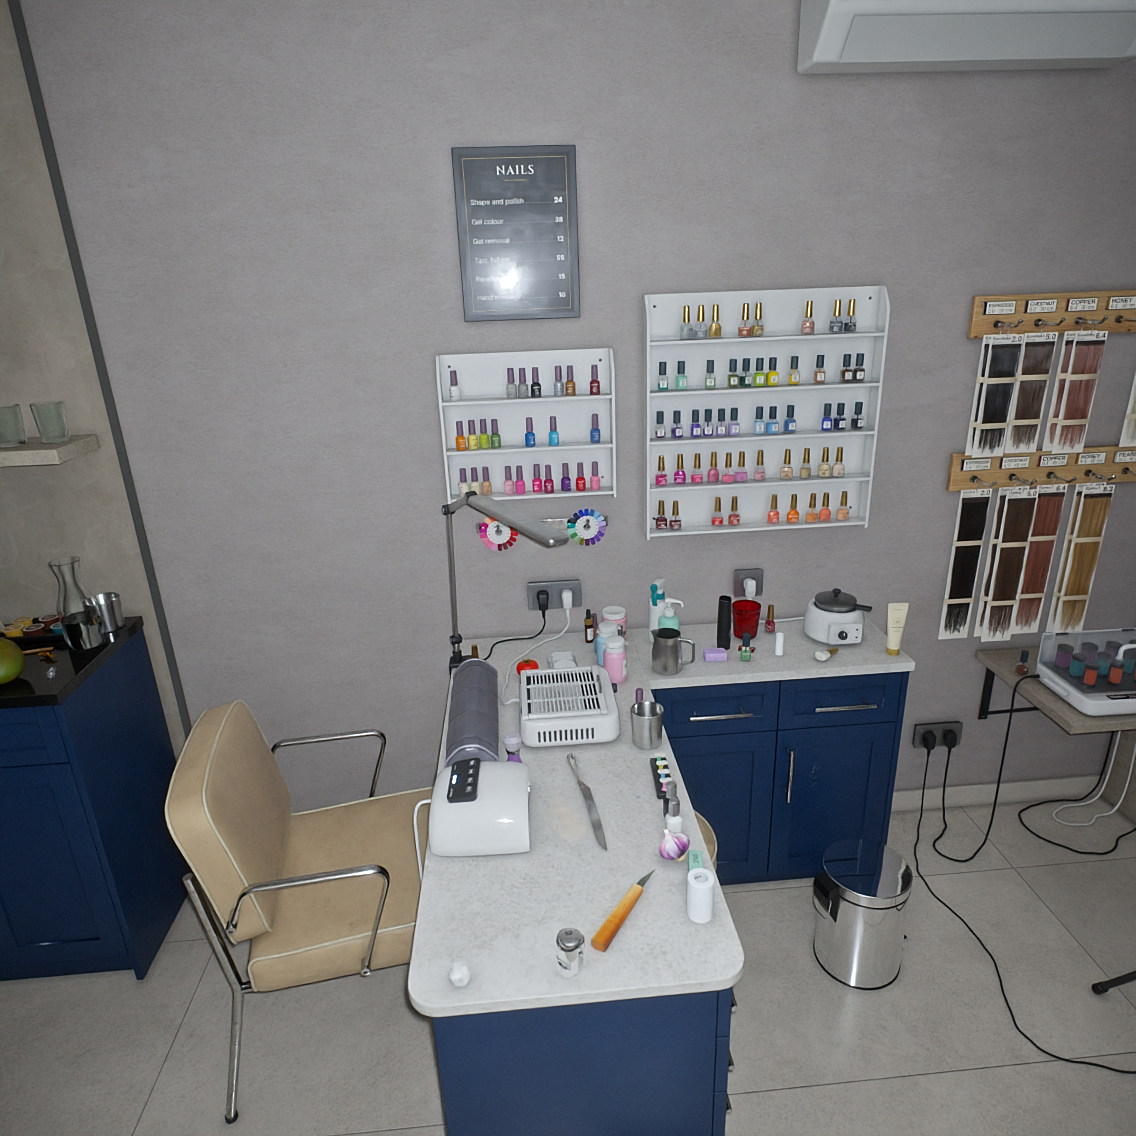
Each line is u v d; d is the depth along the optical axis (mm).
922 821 2597
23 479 2046
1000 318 2086
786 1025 1910
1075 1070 1779
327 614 2246
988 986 1994
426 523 2175
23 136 1782
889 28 1698
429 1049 1882
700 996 1193
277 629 2249
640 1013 1195
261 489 2105
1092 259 2071
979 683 2508
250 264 1912
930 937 2146
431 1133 1695
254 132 1816
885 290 2016
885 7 1664
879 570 2339
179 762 1620
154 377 1985
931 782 2630
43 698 1771
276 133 1820
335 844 1899
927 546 2324
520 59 1808
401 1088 1793
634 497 2198
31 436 2010
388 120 1829
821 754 2165
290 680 2308
